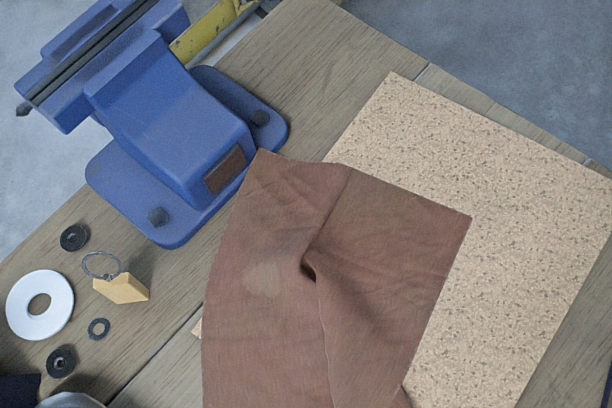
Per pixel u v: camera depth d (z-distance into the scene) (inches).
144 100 18.99
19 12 71.75
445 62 62.90
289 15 24.53
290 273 18.93
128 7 18.95
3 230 59.82
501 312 18.69
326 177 20.94
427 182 20.73
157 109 19.26
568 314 18.63
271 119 21.93
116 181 21.48
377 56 23.29
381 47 23.44
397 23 65.57
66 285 20.38
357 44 23.61
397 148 21.39
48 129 64.28
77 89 17.83
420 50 63.82
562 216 19.77
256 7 61.99
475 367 18.10
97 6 19.10
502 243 19.59
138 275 20.53
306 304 19.21
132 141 19.08
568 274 18.97
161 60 19.01
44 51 18.57
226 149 19.31
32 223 59.82
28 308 20.43
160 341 19.52
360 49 23.50
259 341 18.99
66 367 19.16
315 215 20.17
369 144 21.56
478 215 20.06
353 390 17.80
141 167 21.62
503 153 20.90
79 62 18.24
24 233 59.45
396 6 66.53
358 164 21.28
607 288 18.83
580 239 19.39
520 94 60.46
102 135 63.30
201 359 19.00
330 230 20.23
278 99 22.93
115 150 22.02
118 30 18.61
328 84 22.99
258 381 18.49
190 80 19.64
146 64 18.65
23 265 21.10
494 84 61.23
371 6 66.87
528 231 19.67
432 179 20.76
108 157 21.92
